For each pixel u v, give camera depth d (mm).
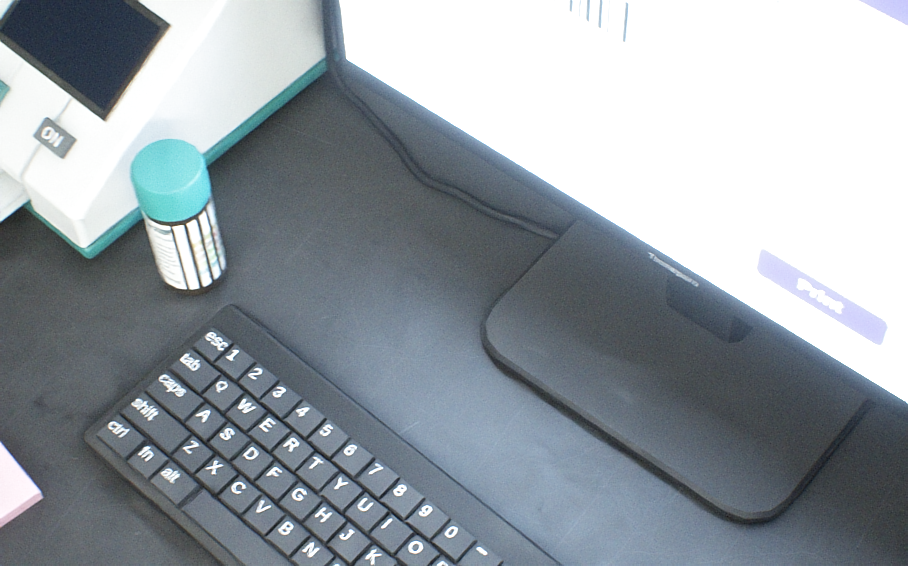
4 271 1201
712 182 943
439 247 1202
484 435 1115
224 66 1182
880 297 913
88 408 1135
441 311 1171
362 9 1065
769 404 1109
